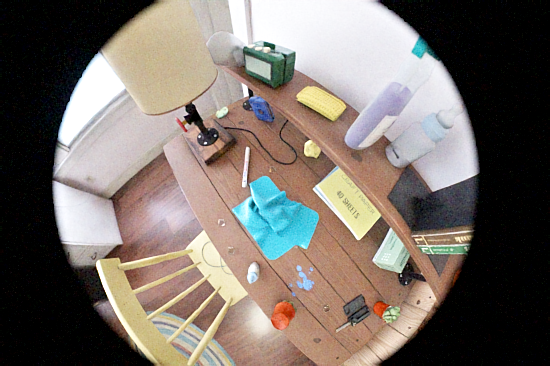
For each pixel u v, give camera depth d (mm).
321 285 315
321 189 380
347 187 381
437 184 199
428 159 197
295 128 484
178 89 189
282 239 358
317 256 343
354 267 327
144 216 1101
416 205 192
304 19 213
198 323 803
